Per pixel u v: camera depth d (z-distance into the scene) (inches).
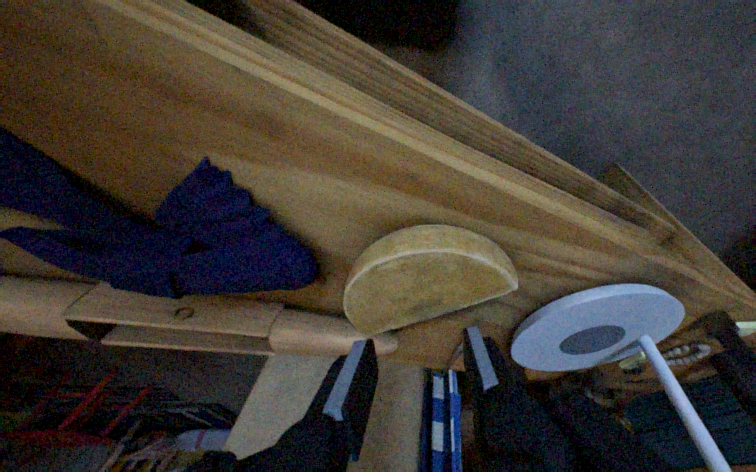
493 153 14.43
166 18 3.47
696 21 20.07
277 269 5.79
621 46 20.91
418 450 16.66
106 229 5.42
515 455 2.21
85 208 5.03
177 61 3.70
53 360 53.75
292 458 2.20
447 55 20.54
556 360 12.31
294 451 2.26
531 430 2.44
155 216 5.29
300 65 4.35
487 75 21.74
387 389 17.92
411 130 4.86
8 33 3.37
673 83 23.21
